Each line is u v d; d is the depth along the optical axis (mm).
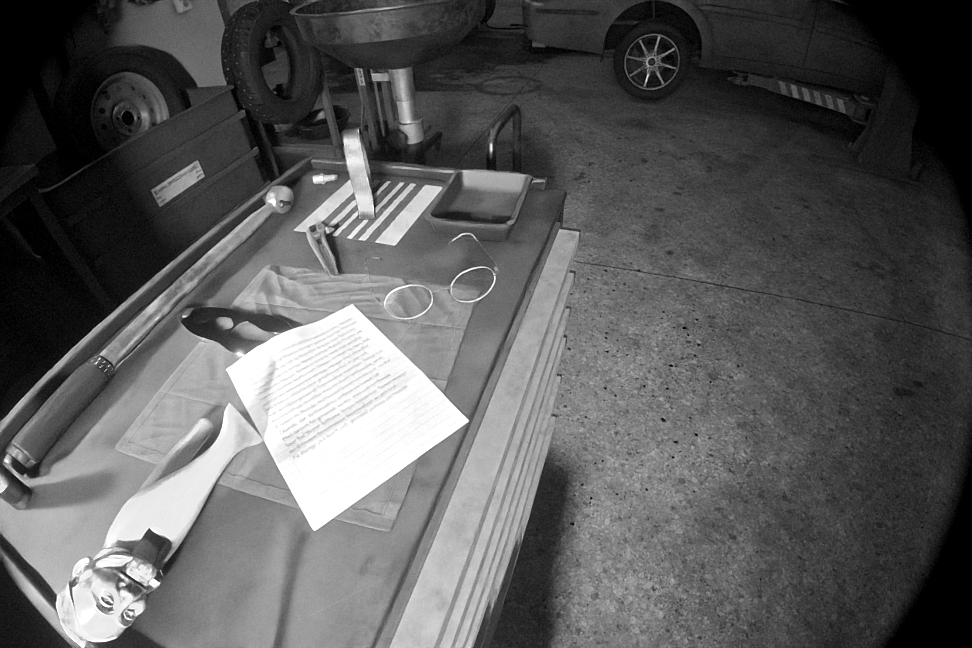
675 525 1156
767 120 3114
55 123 1392
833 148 2758
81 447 383
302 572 300
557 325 618
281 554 310
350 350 447
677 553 1104
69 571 299
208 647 266
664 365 1542
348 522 325
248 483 350
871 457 1224
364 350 445
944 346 1492
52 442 377
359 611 281
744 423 1354
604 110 3324
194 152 1737
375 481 345
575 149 2832
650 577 1070
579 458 1317
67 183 1291
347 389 412
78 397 398
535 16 3282
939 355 1465
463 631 430
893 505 1110
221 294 531
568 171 2616
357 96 4000
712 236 2068
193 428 368
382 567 301
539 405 617
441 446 365
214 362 449
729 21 2781
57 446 385
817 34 2595
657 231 2120
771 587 1017
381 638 301
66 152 1456
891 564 999
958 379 1376
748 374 1486
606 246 2058
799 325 1629
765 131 2961
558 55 4626
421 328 463
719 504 1183
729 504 1180
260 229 633
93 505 340
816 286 1779
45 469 366
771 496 1182
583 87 3760
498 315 471
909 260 1874
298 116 2224
